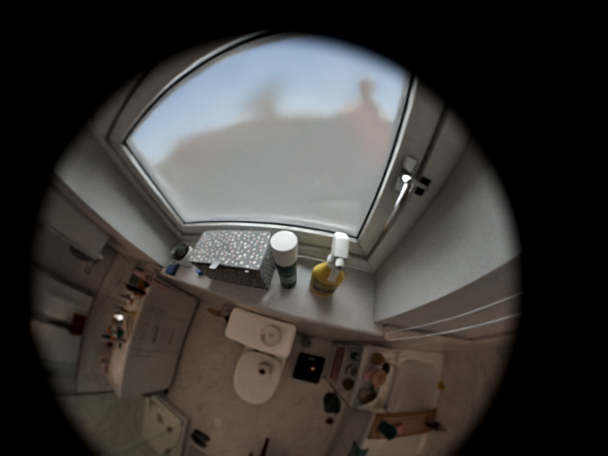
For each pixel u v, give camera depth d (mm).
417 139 62
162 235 475
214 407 1143
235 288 431
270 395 827
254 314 753
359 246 323
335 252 193
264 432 968
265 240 328
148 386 880
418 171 102
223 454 823
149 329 977
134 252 495
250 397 831
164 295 1141
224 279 429
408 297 191
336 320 343
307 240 380
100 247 312
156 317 1061
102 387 518
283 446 860
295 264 294
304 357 1282
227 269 340
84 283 497
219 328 1571
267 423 1020
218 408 1136
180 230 524
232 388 1241
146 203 348
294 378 1221
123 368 634
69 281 348
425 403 468
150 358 967
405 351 683
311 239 370
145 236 394
